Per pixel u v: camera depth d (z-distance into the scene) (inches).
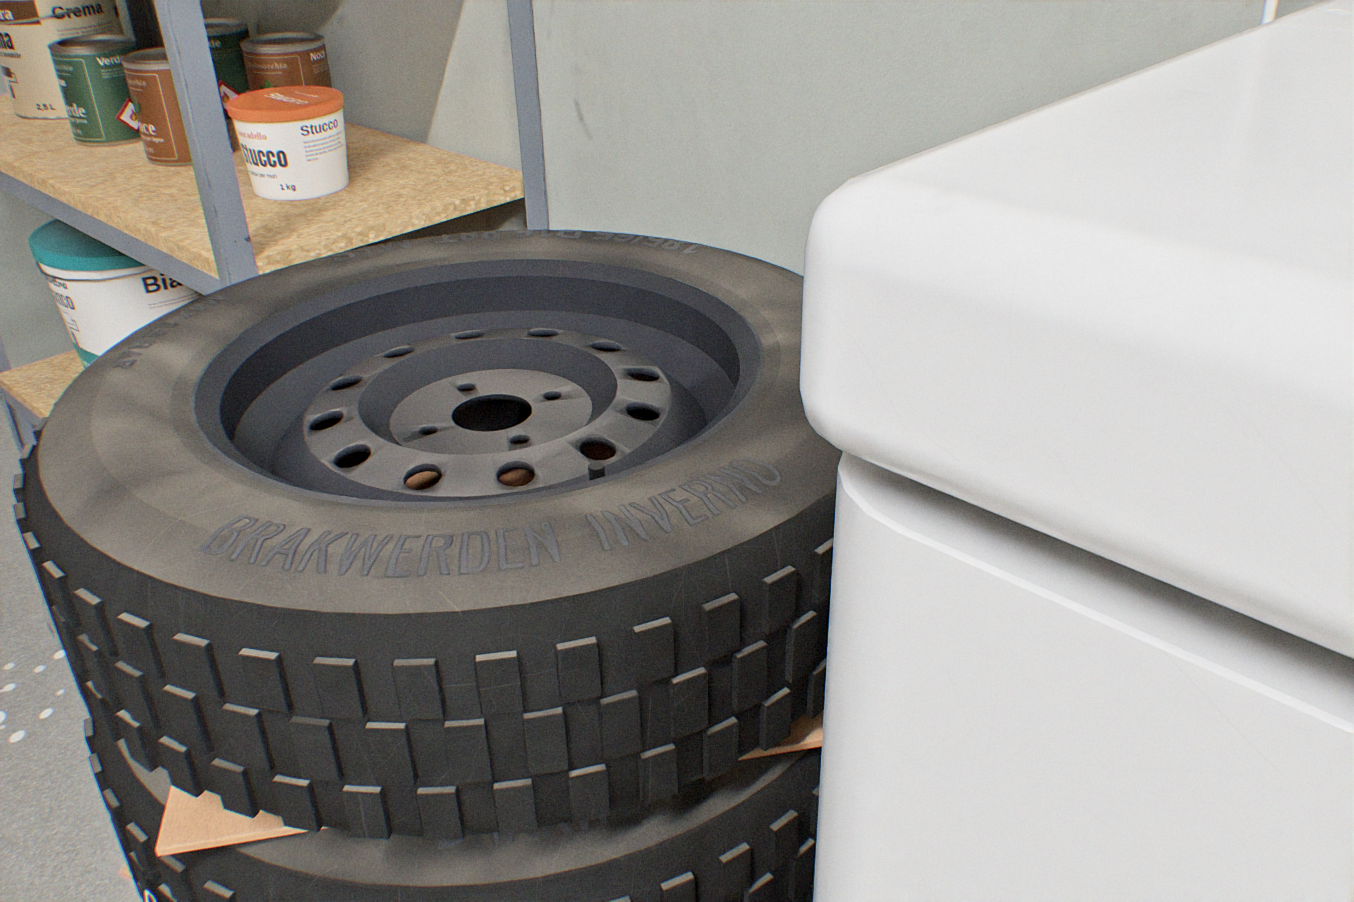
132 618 23.86
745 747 26.73
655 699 24.47
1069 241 7.05
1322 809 7.16
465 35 50.05
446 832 24.70
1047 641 8.18
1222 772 7.57
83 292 62.34
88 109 54.46
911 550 8.76
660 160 44.61
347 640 22.71
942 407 7.84
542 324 39.62
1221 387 6.43
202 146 38.38
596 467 27.72
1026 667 8.41
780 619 25.26
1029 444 7.46
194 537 24.51
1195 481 6.75
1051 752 8.55
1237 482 6.57
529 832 26.89
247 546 24.09
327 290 37.43
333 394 33.67
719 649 24.45
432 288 38.81
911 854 10.15
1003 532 8.69
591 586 23.29
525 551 23.74
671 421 32.38
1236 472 6.56
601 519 24.74
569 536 24.13
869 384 8.22
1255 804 7.49
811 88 38.37
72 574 25.25
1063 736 8.41
